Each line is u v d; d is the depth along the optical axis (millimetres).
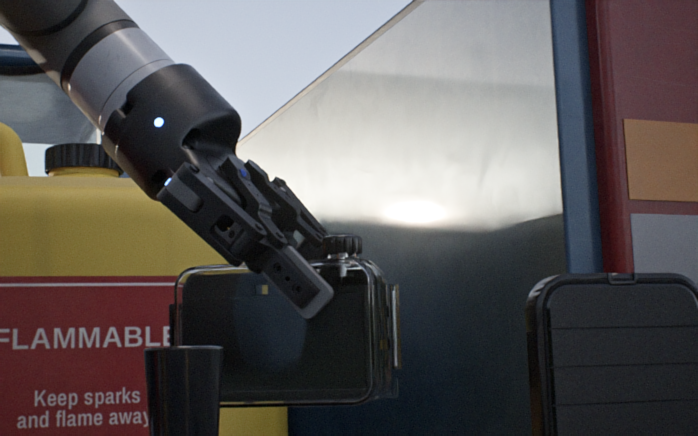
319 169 1284
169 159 612
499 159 871
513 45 855
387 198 1086
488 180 887
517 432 831
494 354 869
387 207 1085
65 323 863
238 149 1636
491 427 870
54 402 850
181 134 613
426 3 1012
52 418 848
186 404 250
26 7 610
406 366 1030
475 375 898
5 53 2854
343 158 1208
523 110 837
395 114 1073
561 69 797
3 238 861
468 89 926
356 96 1176
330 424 1222
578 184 786
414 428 1009
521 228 835
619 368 484
